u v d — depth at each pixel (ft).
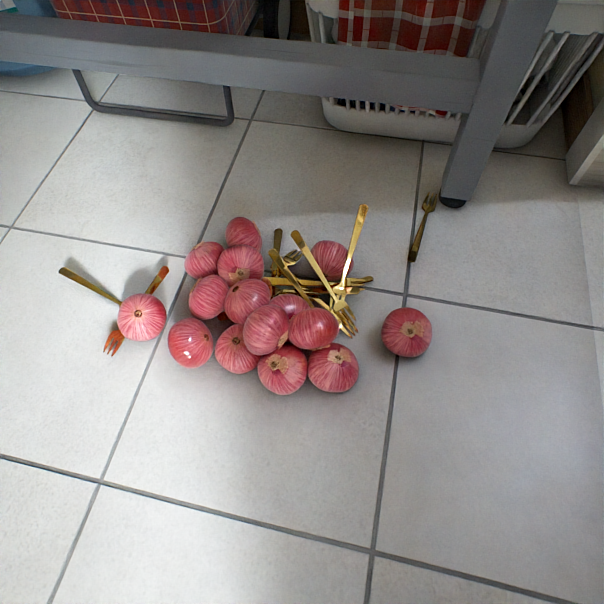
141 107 2.841
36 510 1.648
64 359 1.955
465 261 2.143
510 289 2.056
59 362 1.948
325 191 2.401
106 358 1.950
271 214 2.333
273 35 2.734
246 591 1.498
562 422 1.744
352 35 2.011
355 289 2.013
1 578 1.544
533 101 2.647
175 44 1.886
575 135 2.418
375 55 1.793
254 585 1.506
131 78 2.997
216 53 1.843
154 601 1.493
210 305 1.882
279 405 1.819
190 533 1.593
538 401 1.789
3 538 1.606
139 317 1.860
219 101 2.833
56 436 1.784
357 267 2.146
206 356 1.828
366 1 1.871
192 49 1.862
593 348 1.896
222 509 1.629
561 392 1.805
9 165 2.603
